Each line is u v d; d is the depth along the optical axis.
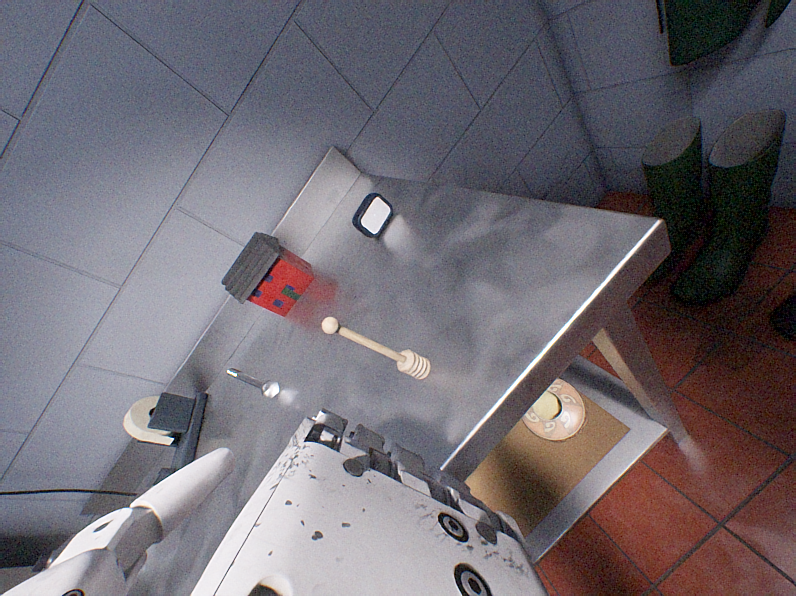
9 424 0.638
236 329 0.732
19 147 0.471
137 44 0.474
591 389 0.688
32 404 0.639
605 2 0.621
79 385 0.661
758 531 0.553
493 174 0.864
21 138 0.468
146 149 0.533
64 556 0.064
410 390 0.253
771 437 0.591
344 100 0.626
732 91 0.608
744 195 0.608
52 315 0.585
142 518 0.076
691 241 0.845
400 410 0.250
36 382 0.624
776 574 0.520
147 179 0.552
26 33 0.426
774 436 0.589
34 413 0.649
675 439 0.647
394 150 0.716
